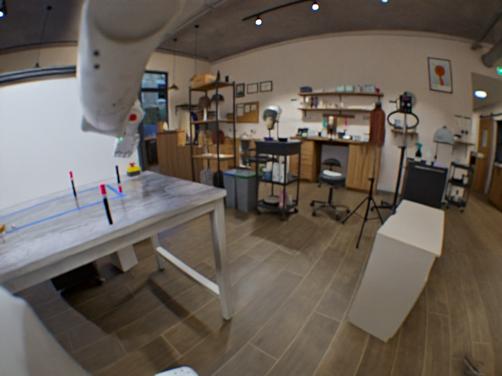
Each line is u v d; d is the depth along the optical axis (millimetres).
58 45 2067
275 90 4343
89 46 117
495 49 924
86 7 80
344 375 621
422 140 2719
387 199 2913
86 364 540
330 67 3430
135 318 943
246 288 1289
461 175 2328
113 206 622
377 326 791
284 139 2088
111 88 178
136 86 211
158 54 4057
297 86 3992
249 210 2579
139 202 667
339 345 800
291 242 1860
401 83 2682
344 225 2144
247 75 4694
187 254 1662
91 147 923
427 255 593
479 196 2823
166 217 596
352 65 3149
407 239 692
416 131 2754
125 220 522
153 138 4619
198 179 3509
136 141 703
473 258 1146
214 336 903
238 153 5009
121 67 161
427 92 2417
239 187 2513
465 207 2335
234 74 4932
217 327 965
